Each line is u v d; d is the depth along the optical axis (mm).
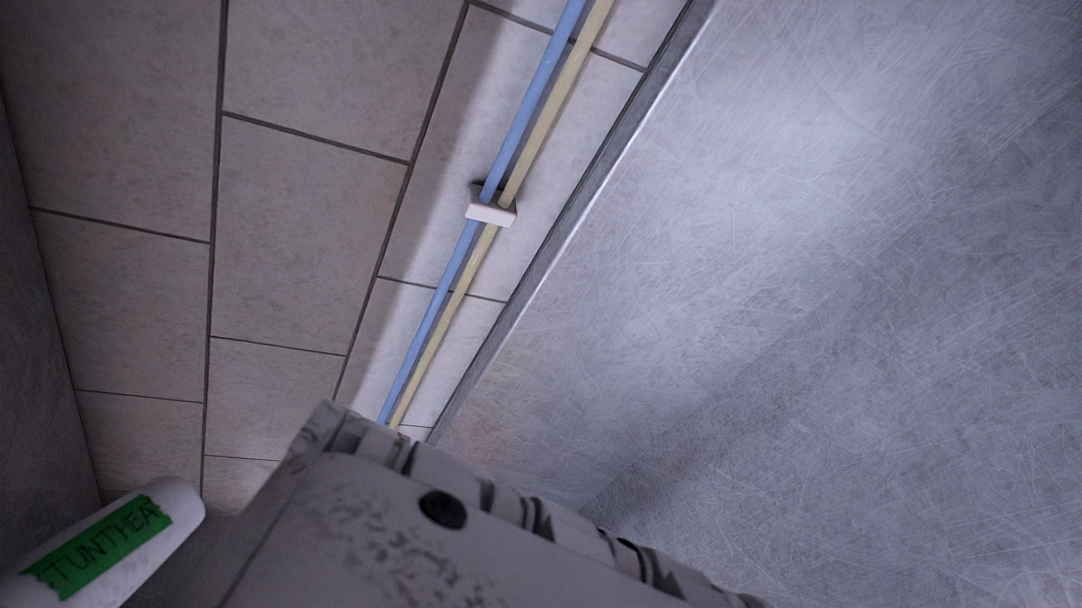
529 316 428
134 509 88
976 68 310
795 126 326
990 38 297
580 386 511
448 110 319
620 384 516
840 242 405
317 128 318
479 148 340
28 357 366
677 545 557
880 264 417
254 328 438
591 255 387
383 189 354
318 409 79
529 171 356
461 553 62
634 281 412
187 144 316
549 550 72
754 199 365
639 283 414
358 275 408
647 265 400
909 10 281
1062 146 326
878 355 405
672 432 596
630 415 563
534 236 398
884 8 279
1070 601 286
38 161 314
